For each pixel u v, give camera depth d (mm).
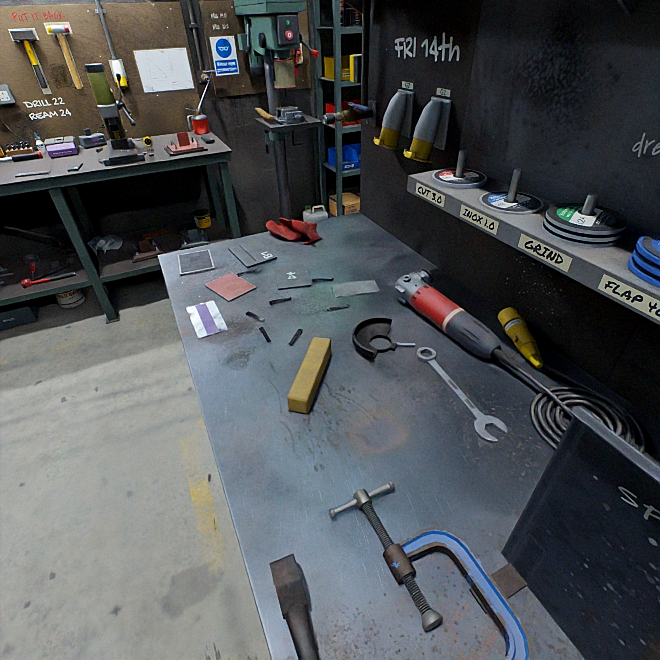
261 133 2884
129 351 2296
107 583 1348
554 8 665
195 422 1876
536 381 756
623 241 630
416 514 591
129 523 1507
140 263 2496
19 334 2453
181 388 2052
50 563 1404
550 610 485
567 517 413
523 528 485
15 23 2064
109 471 1685
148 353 2277
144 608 1287
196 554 1413
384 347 888
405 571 506
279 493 624
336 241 1310
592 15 618
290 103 2858
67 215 2112
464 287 1070
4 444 1810
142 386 2072
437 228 1114
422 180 886
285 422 733
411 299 960
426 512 593
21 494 1614
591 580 409
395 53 1066
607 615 404
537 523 459
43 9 2079
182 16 2331
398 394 778
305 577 529
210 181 2840
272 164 3041
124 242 2742
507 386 786
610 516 365
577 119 682
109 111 2012
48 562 1407
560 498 414
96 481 1650
